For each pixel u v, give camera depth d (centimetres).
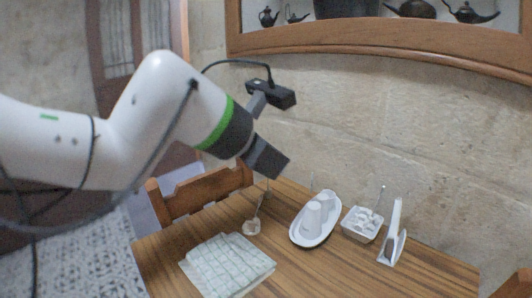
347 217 44.9
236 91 77.8
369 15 39.3
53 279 77.9
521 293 11.6
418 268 31.6
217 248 38.9
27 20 71.8
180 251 40.1
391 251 33.0
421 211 38.5
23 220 10.5
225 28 66.5
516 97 17.5
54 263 89.5
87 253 107.0
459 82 25.5
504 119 20.4
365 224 41.8
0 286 51.1
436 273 29.2
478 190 27.0
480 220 27.1
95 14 103.5
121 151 22.3
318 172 60.2
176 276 34.0
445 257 31.9
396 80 35.3
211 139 28.2
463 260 30.8
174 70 21.6
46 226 104.3
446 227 34.0
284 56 55.1
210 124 26.7
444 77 27.5
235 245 40.5
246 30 64.8
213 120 26.7
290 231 43.5
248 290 31.8
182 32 170.8
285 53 52.1
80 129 17.6
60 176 15.8
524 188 18.8
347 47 38.6
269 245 42.5
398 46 30.7
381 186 45.6
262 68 63.3
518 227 19.9
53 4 83.2
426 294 25.8
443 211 34.1
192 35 91.0
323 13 43.3
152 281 32.1
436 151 33.0
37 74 96.3
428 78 30.1
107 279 92.3
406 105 35.5
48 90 108.6
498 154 22.6
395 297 27.2
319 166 59.2
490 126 22.9
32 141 12.1
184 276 34.3
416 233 40.5
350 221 44.3
